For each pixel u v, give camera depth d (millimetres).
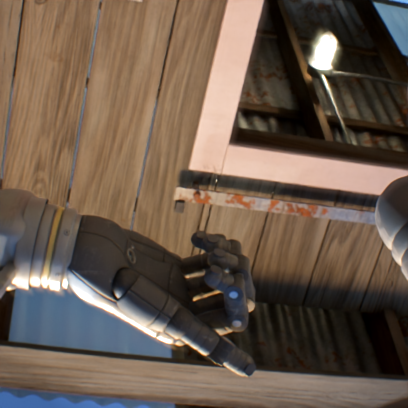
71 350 2226
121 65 2218
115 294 591
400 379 2430
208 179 2402
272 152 2371
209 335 591
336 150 2471
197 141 2323
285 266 2574
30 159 2299
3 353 2188
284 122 3867
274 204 2405
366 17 4969
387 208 143
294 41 4259
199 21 2196
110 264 591
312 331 2770
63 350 2218
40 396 2266
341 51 4675
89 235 597
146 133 2313
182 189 2342
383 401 2458
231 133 2411
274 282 2594
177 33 2201
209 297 631
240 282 596
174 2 2164
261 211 2475
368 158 2473
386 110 4222
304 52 4545
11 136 2261
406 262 139
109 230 609
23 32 2141
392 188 145
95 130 2288
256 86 4110
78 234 597
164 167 2366
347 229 2546
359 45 4826
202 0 2172
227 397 2361
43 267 585
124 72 2227
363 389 2423
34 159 2300
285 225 2508
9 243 575
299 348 2686
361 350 2748
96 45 2184
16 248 575
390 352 2591
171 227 2454
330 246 2564
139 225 2436
